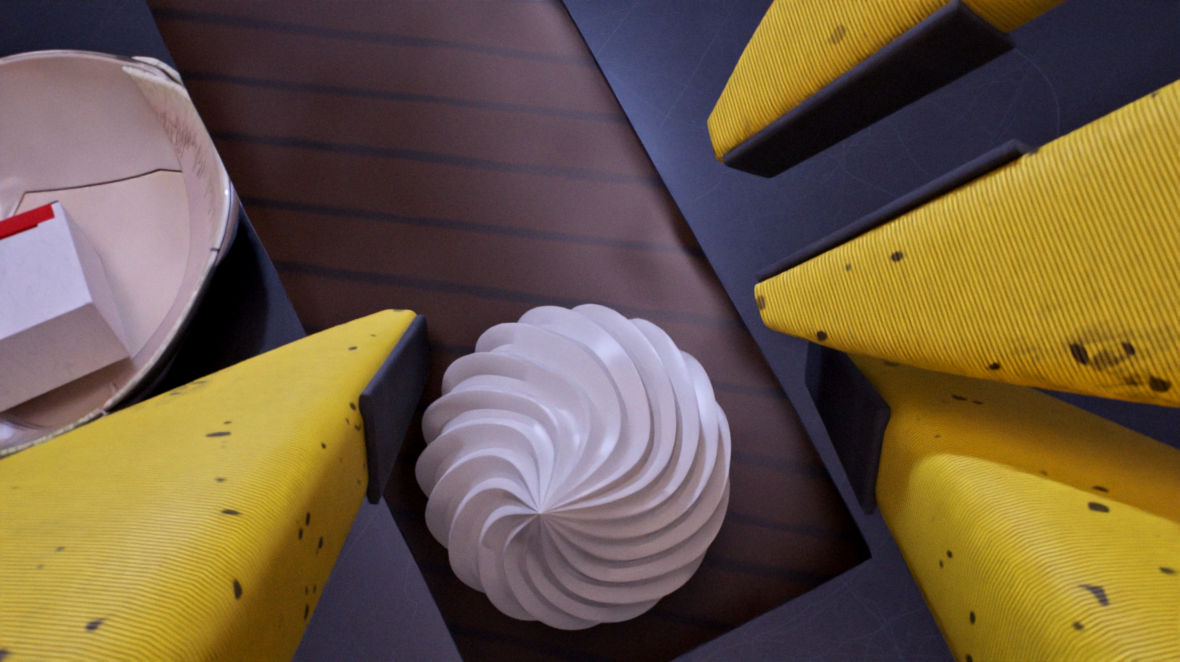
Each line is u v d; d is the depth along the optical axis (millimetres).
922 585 69
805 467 103
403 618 429
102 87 486
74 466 62
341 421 74
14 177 503
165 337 457
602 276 108
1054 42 530
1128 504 59
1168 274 54
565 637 104
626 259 108
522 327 95
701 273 106
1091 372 58
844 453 88
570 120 110
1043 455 66
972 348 64
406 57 113
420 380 100
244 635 53
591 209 109
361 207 112
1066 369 59
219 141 115
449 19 113
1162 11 535
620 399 86
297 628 62
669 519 85
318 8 115
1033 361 60
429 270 110
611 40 543
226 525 56
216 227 456
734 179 506
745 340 105
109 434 67
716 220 497
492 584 90
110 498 58
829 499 102
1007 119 513
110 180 509
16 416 448
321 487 67
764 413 104
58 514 55
